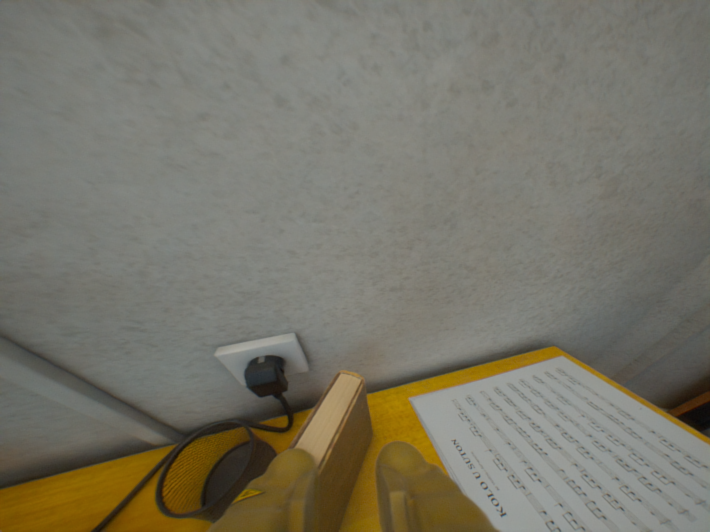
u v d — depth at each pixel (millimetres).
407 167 165
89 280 159
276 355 239
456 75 139
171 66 109
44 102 106
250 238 169
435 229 206
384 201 177
